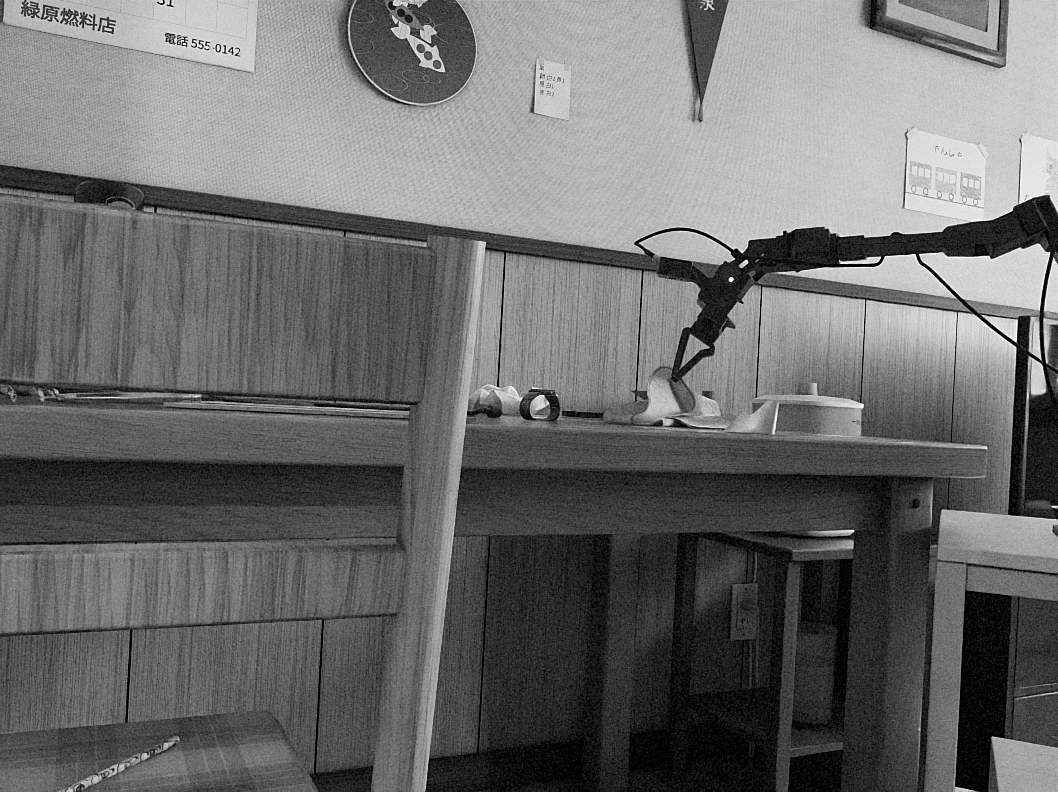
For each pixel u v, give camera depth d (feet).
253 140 5.238
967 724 5.919
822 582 7.145
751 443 3.307
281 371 1.437
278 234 1.408
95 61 4.878
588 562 6.233
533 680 6.066
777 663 5.371
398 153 5.611
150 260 1.333
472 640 5.872
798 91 6.967
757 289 6.824
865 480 3.826
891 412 7.437
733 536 5.798
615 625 5.854
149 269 1.334
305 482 2.819
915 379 7.549
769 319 6.878
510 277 5.949
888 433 7.426
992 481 7.974
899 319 7.460
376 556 1.556
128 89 4.950
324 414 3.063
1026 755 4.062
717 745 6.677
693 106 6.550
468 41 5.768
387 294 1.490
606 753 5.840
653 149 6.409
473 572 5.868
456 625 5.823
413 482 1.563
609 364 6.281
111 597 1.385
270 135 5.278
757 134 6.803
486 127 5.860
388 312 1.496
